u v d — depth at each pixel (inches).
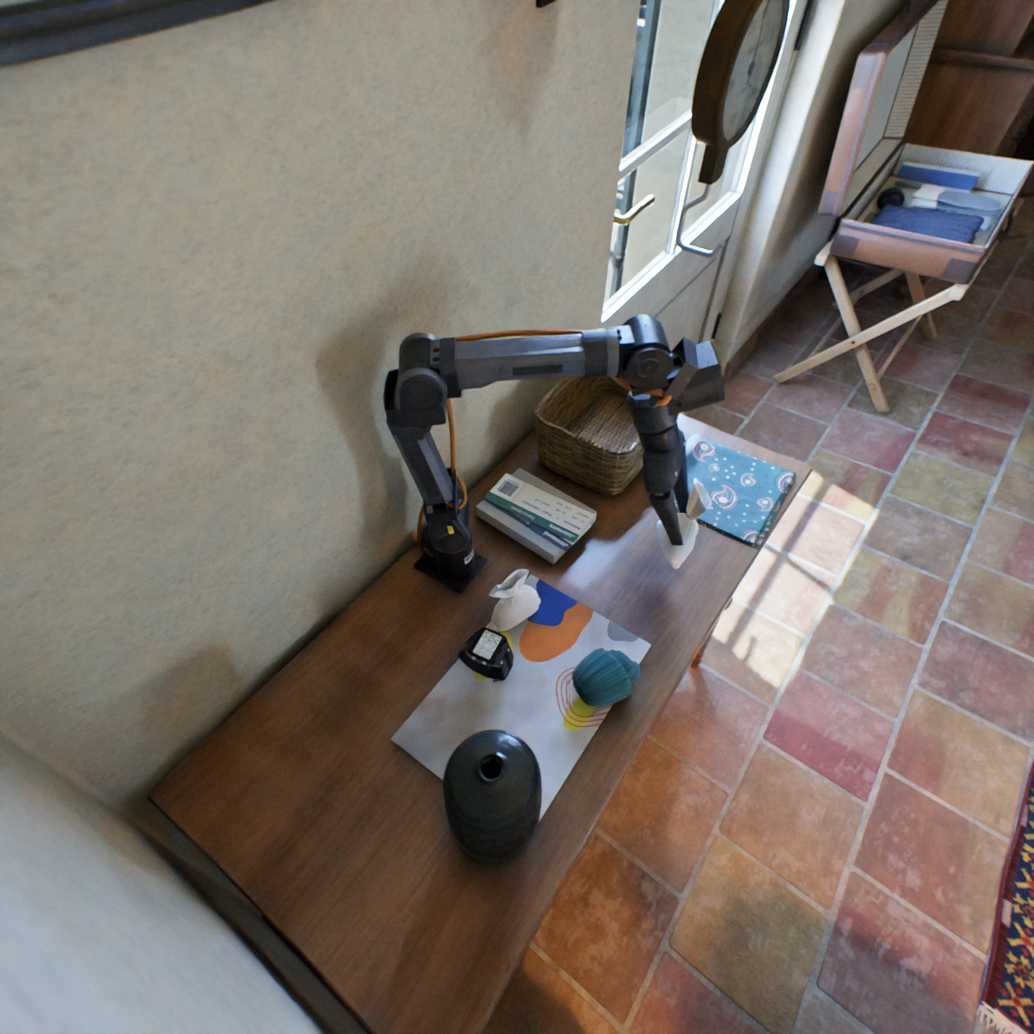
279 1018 23.71
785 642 74.63
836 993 55.12
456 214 35.58
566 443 46.58
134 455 26.66
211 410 28.47
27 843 16.15
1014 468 91.90
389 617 41.83
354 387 34.85
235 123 24.36
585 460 46.62
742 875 59.93
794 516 86.64
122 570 28.66
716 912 58.17
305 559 38.02
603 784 35.22
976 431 96.62
